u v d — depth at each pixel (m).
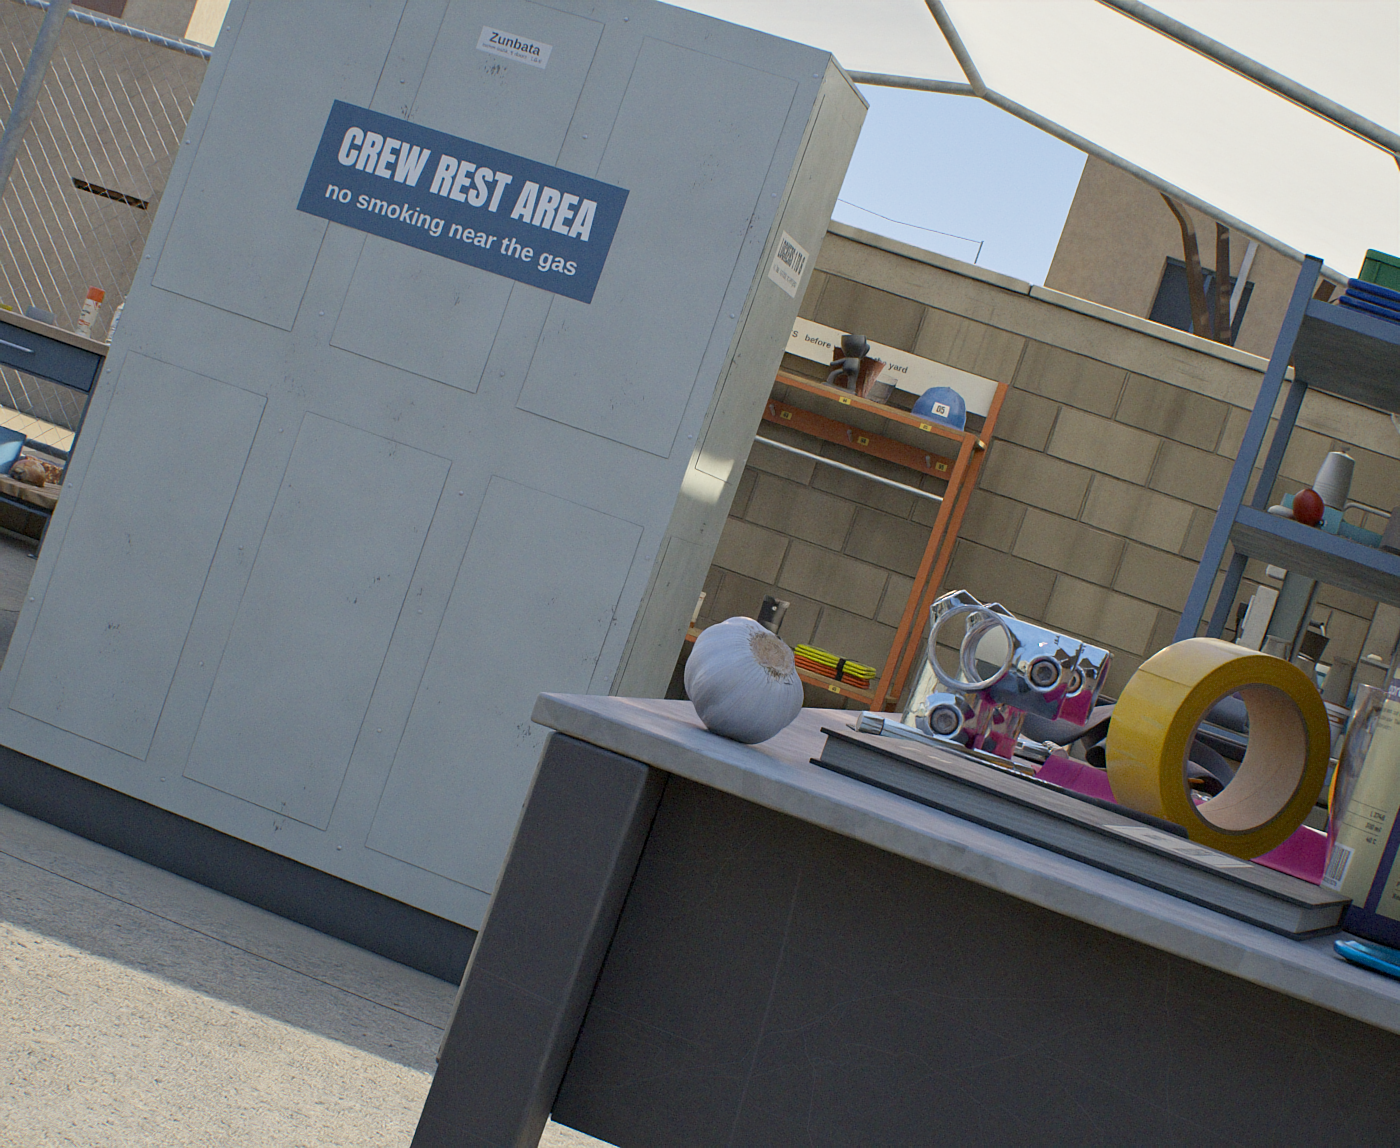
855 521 11.052
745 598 11.133
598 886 1.094
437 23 5.391
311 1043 4.420
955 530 10.861
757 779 1.082
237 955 4.890
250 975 4.764
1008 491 10.930
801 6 9.885
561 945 1.096
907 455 10.917
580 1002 1.117
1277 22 7.117
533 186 5.334
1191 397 10.794
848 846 1.114
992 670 10.503
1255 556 5.897
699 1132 1.122
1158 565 10.794
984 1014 1.100
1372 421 10.642
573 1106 1.134
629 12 5.311
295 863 5.392
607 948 1.150
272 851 5.393
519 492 5.316
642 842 1.125
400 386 5.376
